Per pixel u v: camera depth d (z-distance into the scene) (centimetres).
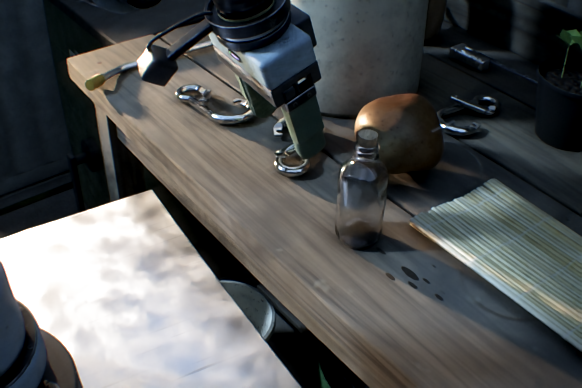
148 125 71.1
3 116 186.7
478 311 50.2
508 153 68.6
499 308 50.4
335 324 50.6
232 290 113.9
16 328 44.2
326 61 69.2
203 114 73.2
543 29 84.3
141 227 73.1
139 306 63.4
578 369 45.3
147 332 60.8
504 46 90.9
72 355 57.9
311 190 62.3
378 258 54.9
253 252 57.8
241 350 59.5
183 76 80.6
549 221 57.6
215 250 132.9
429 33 89.0
